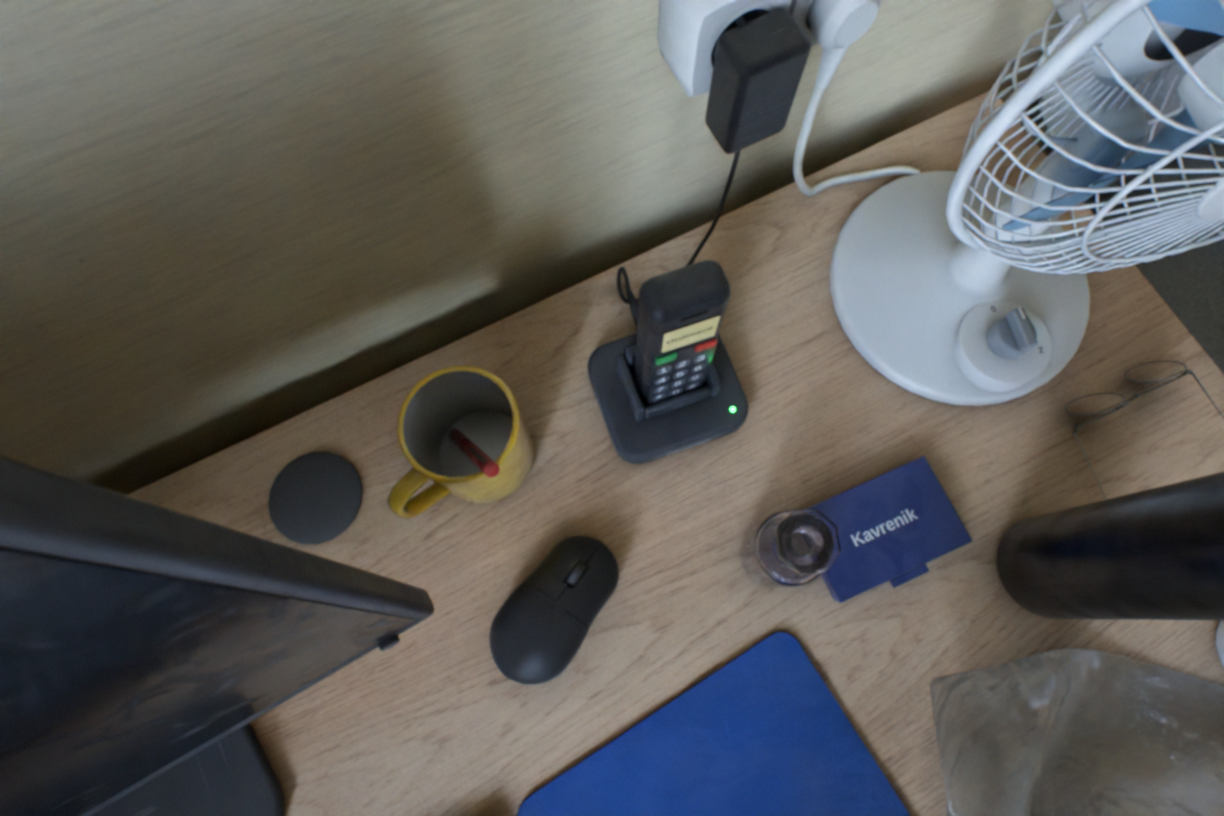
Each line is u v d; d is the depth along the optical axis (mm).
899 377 528
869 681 479
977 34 591
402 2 314
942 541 490
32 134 287
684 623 490
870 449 525
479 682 480
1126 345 548
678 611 493
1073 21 292
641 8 385
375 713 475
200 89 305
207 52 292
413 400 446
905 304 530
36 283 354
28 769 253
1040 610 467
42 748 243
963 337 511
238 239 394
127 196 335
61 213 326
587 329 555
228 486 520
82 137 299
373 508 515
